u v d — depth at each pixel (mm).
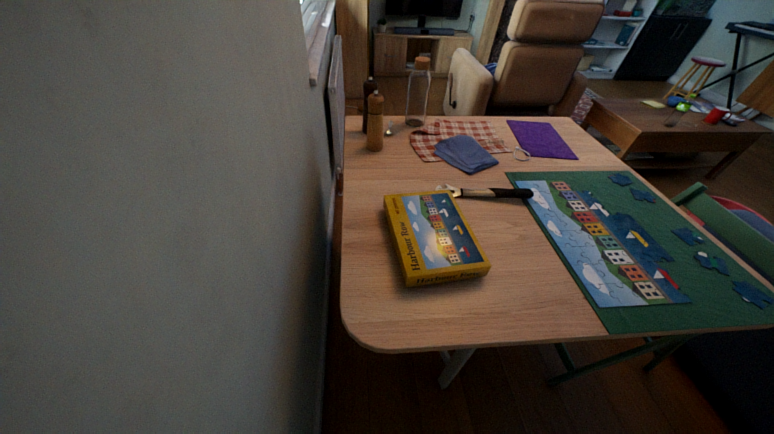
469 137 935
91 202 177
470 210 715
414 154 894
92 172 178
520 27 1717
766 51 2980
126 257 202
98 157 183
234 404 365
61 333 157
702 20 3385
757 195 2107
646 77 3878
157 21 242
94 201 179
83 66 174
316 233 1114
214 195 329
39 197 148
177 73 267
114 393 190
